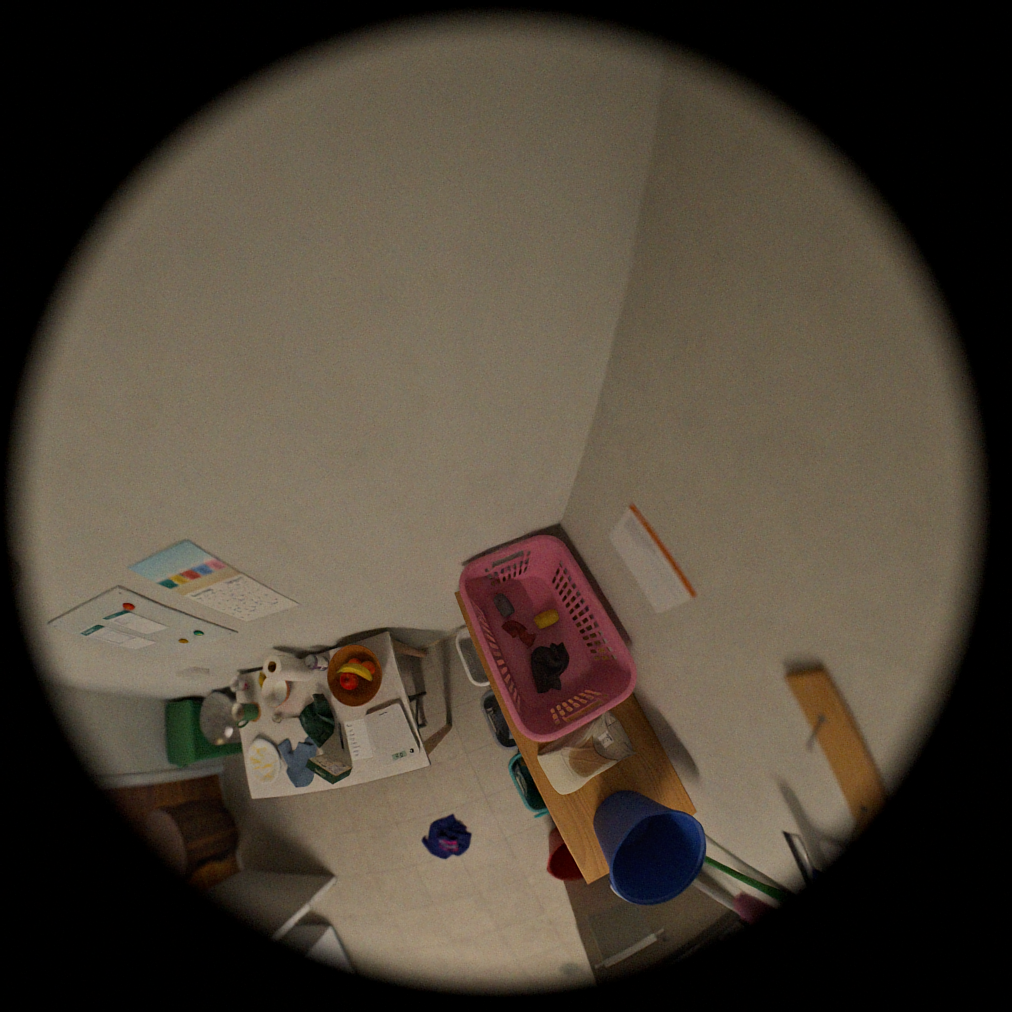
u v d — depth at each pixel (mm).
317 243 182
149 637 448
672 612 513
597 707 595
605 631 730
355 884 729
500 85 109
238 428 279
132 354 144
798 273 139
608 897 546
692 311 271
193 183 82
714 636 405
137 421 188
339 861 812
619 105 133
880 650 133
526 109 133
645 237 271
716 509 352
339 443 377
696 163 152
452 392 396
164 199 75
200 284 148
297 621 747
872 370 115
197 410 232
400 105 108
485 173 183
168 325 153
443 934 567
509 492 671
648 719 721
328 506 459
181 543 339
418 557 735
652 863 366
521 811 1087
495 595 1010
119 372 143
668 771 604
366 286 237
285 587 584
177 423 225
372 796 1109
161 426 213
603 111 139
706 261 219
